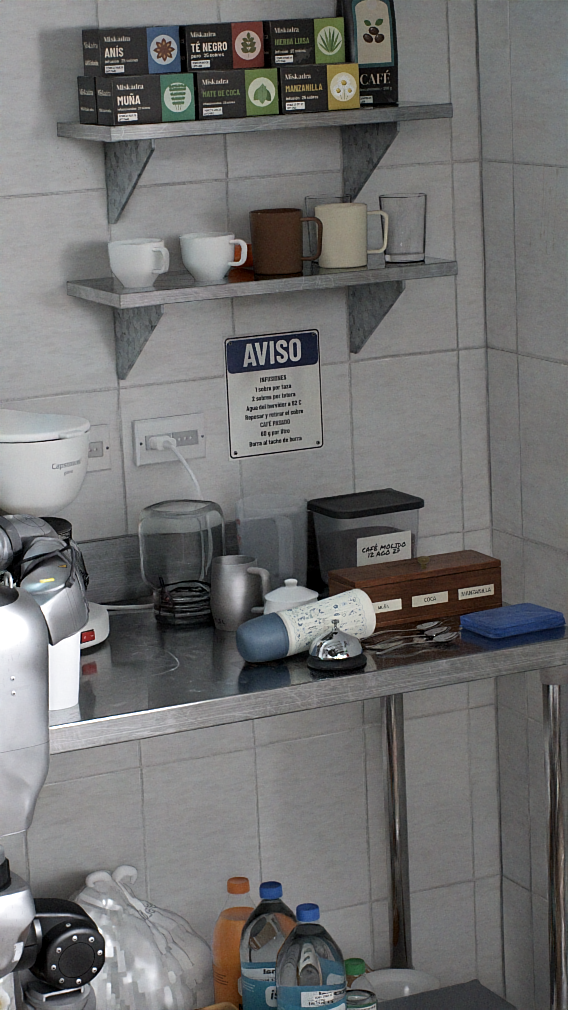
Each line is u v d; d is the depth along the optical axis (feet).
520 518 13.754
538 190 13.149
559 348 13.156
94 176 12.726
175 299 12.237
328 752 13.848
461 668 11.686
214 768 13.562
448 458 13.865
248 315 13.213
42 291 12.706
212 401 13.204
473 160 13.639
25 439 11.766
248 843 13.725
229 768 13.601
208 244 12.393
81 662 11.862
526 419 13.554
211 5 12.846
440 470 13.856
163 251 12.215
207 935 13.720
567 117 12.808
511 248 13.473
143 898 13.508
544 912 14.056
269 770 13.709
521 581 13.826
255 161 13.086
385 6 12.862
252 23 12.395
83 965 10.409
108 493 13.039
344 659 11.556
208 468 13.258
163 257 12.218
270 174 13.136
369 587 12.203
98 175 12.734
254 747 13.655
